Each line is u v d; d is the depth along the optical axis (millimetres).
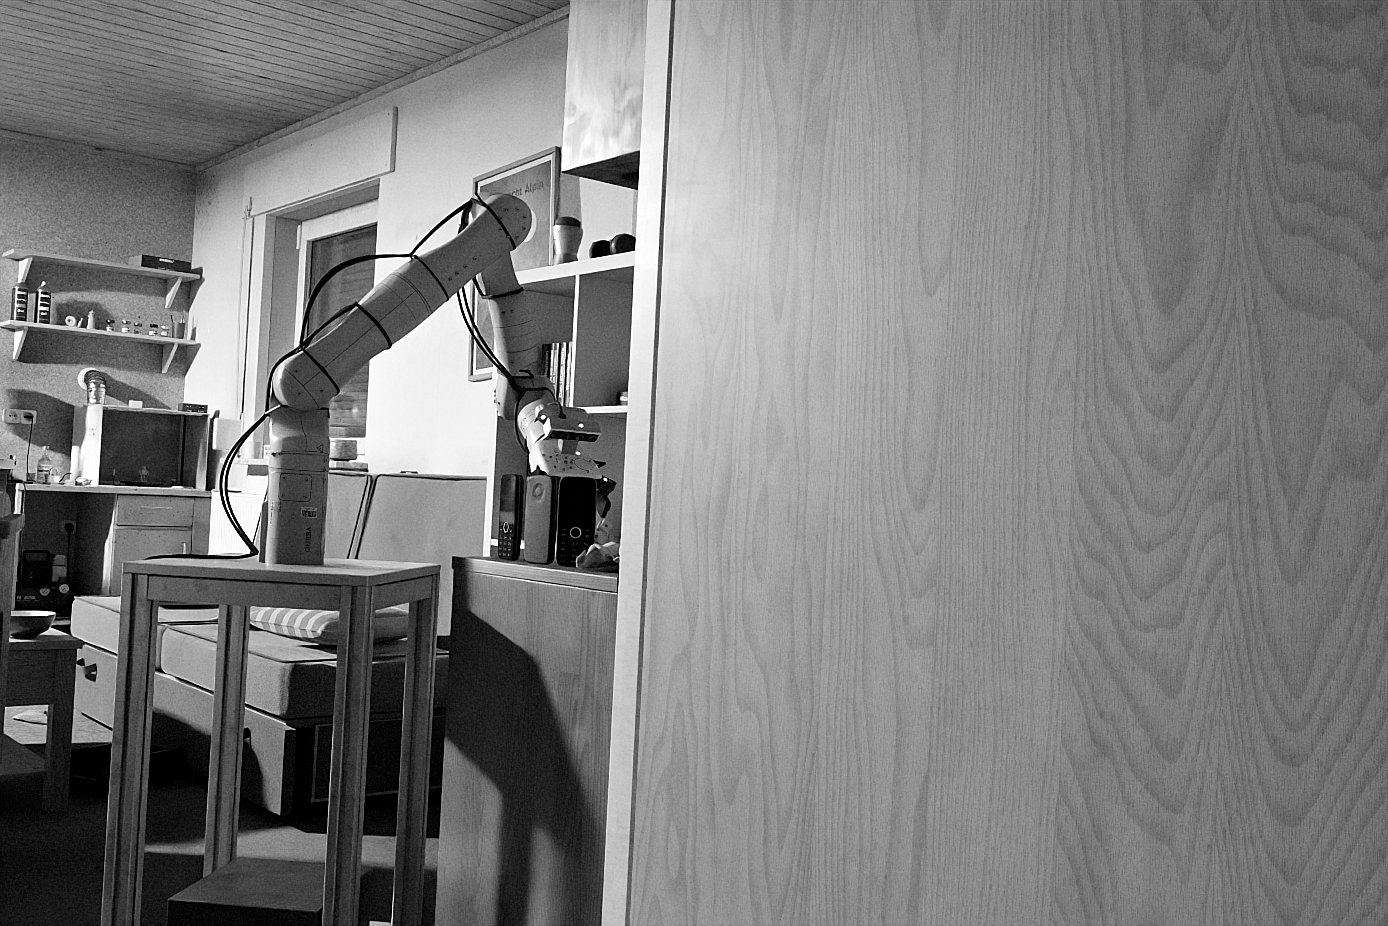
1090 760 1133
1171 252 1103
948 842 1235
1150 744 1093
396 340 2164
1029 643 1183
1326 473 1001
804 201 1417
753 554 1444
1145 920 1088
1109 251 1146
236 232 6279
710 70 1539
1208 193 1082
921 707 1267
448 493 4144
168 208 6634
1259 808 1024
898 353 1311
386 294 2141
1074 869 1138
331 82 5158
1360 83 998
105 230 6445
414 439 4853
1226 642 1051
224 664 2283
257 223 6090
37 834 3232
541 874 1809
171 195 6643
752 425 1456
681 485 1537
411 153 4992
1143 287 1120
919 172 1304
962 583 1240
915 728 1271
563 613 1803
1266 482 1034
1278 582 1023
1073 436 1162
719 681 1473
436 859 3185
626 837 1629
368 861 3140
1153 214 1117
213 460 6342
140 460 6366
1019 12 1227
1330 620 993
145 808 1989
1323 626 996
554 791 1796
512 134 4455
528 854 1835
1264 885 1018
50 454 6298
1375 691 967
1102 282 1149
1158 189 1115
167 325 6637
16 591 5949
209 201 6571
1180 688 1077
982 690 1217
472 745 1961
